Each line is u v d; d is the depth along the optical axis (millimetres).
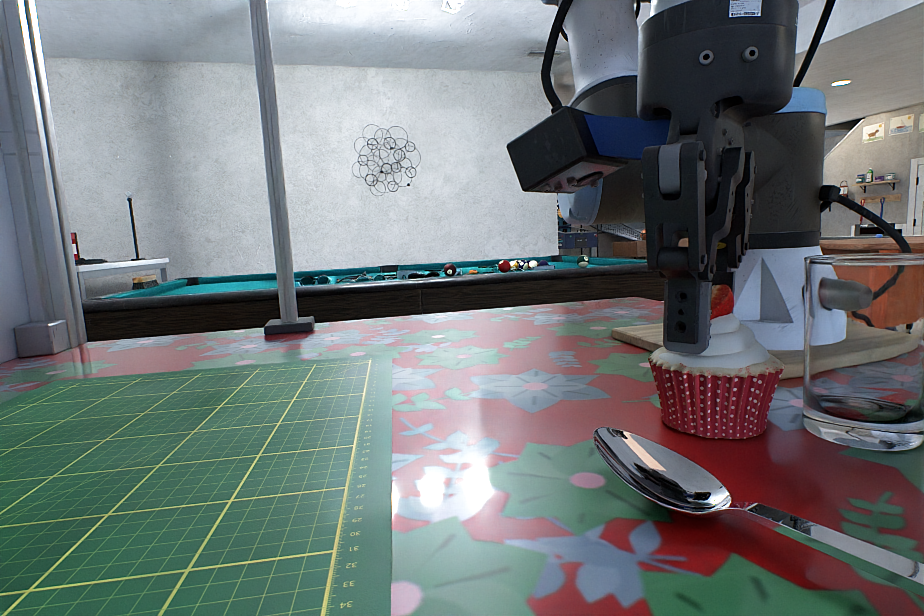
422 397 379
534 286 2306
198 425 334
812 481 230
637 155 296
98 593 173
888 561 155
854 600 157
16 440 323
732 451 264
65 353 618
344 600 164
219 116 4020
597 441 240
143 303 1917
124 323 1920
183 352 589
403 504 227
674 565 177
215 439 308
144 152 3925
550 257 3719
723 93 245
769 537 190
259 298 2014
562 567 179
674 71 255
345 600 164
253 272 4222
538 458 267
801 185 419
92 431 333
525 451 276
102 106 3822
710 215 262
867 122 7382
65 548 201
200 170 4034
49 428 342
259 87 656
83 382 462
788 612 154
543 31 3671
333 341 611
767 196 423
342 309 2111
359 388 400
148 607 165
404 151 4400
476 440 294
